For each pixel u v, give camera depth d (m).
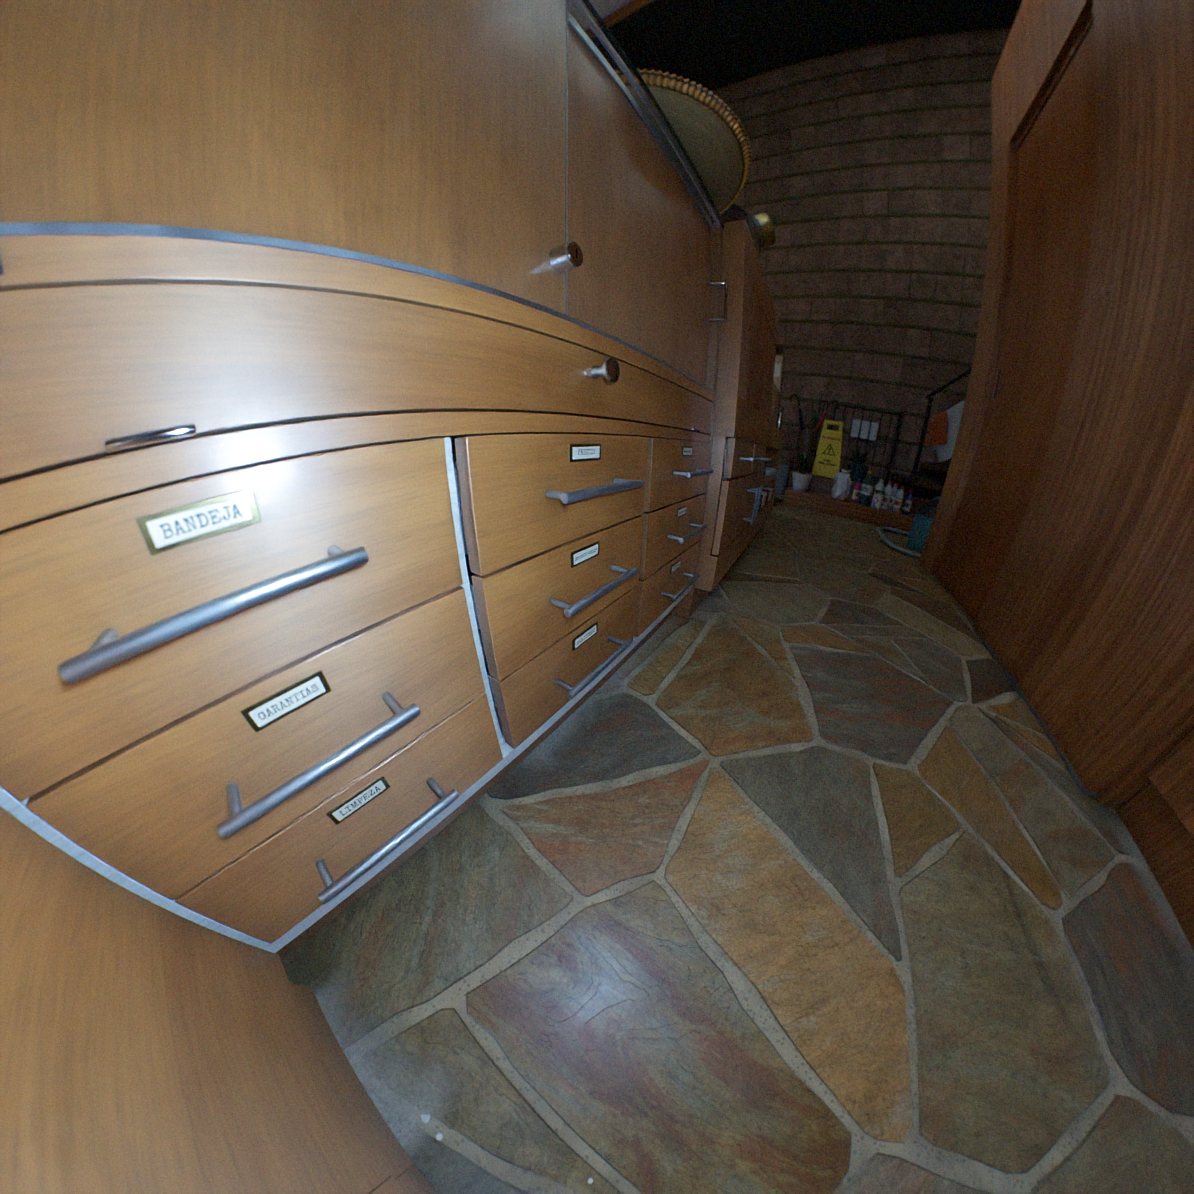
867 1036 0.141
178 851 0.105
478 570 0.277
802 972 0.212
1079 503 0.389
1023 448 0.637
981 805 0.318
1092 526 0.350
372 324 0.141
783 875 0.315
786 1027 0.169
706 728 0.559
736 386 0.603
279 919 0.161
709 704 0.614
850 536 1.874
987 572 0.813
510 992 0.218
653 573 0.600
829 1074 0.123
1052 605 0.457
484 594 0.286
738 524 0.938
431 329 0.169
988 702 0.511
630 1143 0.103
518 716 0.378
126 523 0.079
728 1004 0.199
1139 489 0.230
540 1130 0.112
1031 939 0.144
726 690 0.647
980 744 0.418
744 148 0.281
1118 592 0.276
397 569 0.211
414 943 0.250
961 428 1.051
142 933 0.067
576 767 0.494
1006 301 0.620
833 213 1.928
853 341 2.484
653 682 0.679
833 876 0.299
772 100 1.510
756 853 0.348
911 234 1.619
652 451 0.464
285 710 0.161
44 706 0.055
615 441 0.380
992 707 0.493
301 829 0.178
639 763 0.499
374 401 0.161
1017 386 0.642
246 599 0.112
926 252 1.623
